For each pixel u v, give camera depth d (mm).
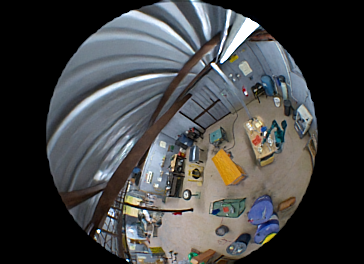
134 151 1012
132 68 205
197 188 3300
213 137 3346
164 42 177
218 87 2599
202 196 2809
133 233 2888
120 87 238
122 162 838
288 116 827
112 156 635
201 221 1952
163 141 5524
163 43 181
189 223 2226
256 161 1735
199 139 5136
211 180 2946
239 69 1726
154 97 757
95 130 235
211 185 2802
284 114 1003
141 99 517
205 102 3544
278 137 886
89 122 170
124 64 153
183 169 5035
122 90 265
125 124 554
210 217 1846
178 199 3841
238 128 2935
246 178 1778
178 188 4098
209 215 1942
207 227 1561
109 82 176
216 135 3238
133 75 274
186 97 2730
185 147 5844
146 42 123
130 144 1139
